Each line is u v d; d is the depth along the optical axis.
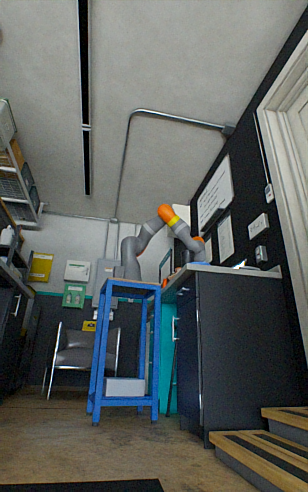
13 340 2.104
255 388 1.334
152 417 1.655
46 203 3.951
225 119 2.527
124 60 2.051
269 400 1.323
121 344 3.634
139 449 1.144
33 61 2.069
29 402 2.254
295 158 1.818
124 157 3.045
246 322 1.476
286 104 1.972
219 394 1.285
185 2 1.697
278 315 1.538
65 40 1.925
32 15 1.782
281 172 1.775
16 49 1.987
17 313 2.136
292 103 1.949
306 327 1.370
